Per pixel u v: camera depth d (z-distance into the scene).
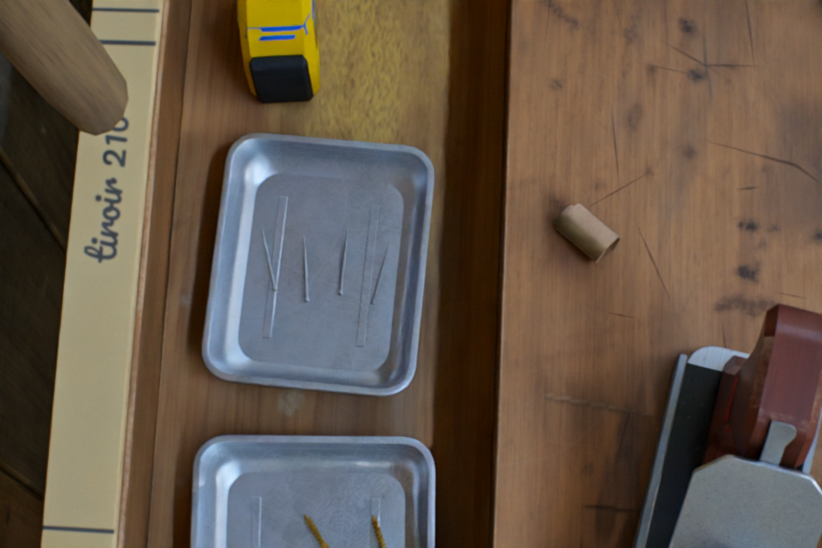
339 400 0.822
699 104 0.792
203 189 0.848
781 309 0.642
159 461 0.816
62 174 1.045
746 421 0.631
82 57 0.552
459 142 0.852
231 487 0.809
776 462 0.631
